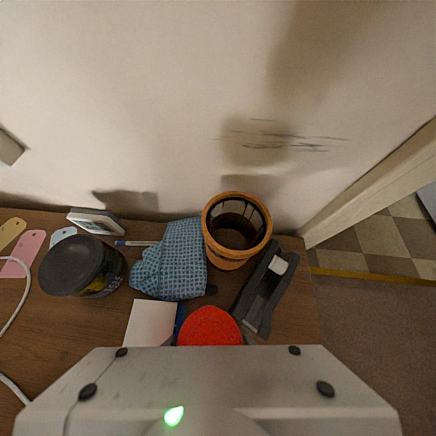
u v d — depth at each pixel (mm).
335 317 908
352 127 162
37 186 325
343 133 168
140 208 362
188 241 318
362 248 1095
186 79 141
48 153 240
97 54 133
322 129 167
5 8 115
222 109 160
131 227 359
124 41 124
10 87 163
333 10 102
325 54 119
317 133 171
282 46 118
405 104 141
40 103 174
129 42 124
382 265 1044
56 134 208
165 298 276
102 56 133
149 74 141
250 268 320
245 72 133
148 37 121
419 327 889
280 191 260
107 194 324
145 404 61
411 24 103
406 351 840
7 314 281
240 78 137
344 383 69
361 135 168
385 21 103
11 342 263
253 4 103
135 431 56
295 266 277
